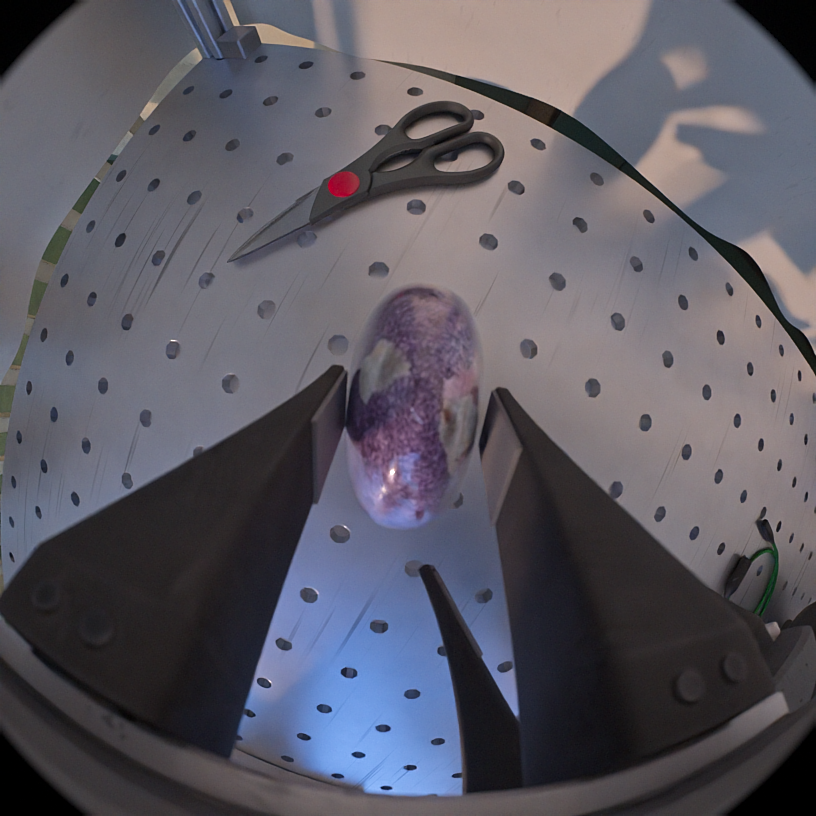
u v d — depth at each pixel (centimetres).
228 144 21.0
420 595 21.6
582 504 5.3
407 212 21.2
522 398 21.6
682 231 21.8
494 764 6.0
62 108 12.0
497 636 21.8
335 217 21.1
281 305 21.1
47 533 20.6
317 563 21.3
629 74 14.2
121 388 20.8
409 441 7.5
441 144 20.1
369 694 21.6
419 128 21.1
